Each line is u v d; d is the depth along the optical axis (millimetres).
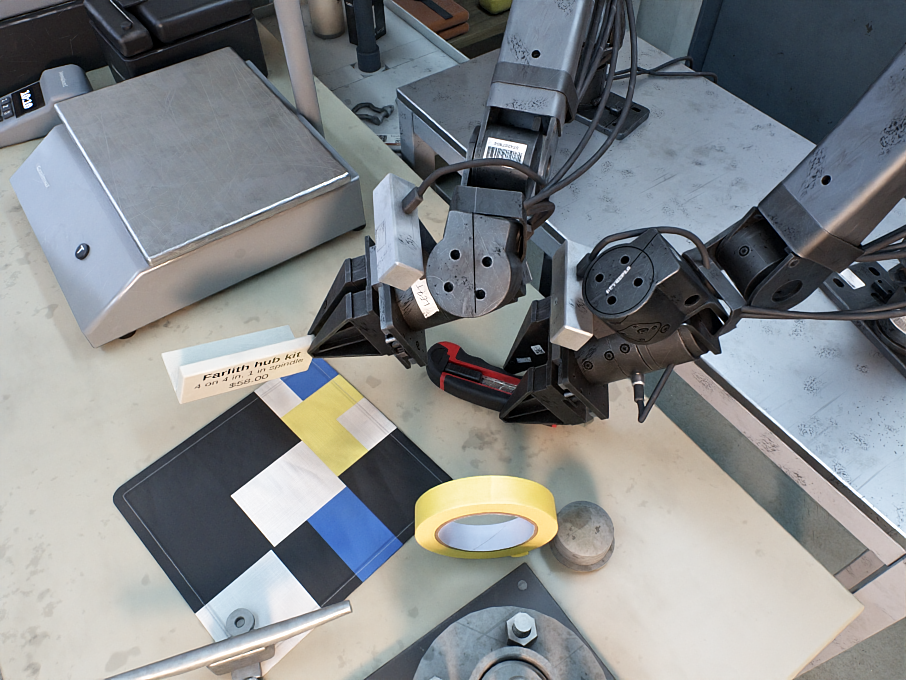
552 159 561
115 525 615
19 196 822
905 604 617
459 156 924
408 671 534
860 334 709
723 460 1703
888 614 641
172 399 696
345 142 949
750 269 519
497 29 1923
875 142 448
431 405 690
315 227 784
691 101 960
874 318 491
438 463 651
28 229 847
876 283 728
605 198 839
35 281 795
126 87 848
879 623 657
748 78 2130
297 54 782
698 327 539
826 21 1854
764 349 698
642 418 556
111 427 677
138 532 609
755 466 1693
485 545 582
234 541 604
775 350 698
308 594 576
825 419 648
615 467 647
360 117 1214
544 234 836
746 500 626
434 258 472
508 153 523
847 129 465
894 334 680
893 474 614
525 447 660
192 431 673
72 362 725
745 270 523
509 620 481
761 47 2046
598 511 582
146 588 581
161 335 746
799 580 583
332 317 580
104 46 952
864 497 601
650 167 874
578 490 633
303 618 521
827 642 554
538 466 648
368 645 553
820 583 581
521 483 520
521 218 479
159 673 500
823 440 635
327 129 968
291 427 673
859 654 1432
